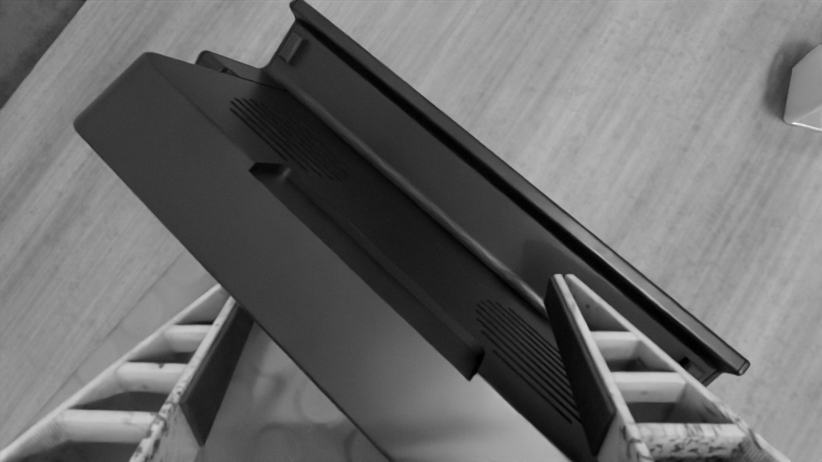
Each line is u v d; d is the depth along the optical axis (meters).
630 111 0.158
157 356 0.081
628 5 0.165
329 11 0.178
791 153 0.150
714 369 0.114
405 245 0.100
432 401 0.073
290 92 0.146
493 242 0.130
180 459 0.068
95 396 0.070
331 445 0.144
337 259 0.079
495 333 0.092
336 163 0.117
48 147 0.180
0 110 0.186
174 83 0.090
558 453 0.070
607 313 0.086
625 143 0.156
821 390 0.136
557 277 0.096
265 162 0.087
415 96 0.128
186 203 0.084
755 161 0.151
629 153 0.155
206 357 0.076
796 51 0.156
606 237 0.151
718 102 0.155
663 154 0.154
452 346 0.080
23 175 0.179
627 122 0.158
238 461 0.146
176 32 0.184
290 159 0.097
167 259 0.166
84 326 0.165
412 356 0.075
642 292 0.112
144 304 0.159
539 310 0.125
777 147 0.151
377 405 0.074
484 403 0.072
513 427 0.071
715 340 0.108
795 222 0.146
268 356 0.151
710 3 0.162
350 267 0.079
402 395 0.074
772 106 0.153
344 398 0.074
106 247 0.169
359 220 0.094
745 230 0.147
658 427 0.063
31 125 0.183
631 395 0.072
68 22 0.194
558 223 0.117
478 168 0.128
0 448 0.159
